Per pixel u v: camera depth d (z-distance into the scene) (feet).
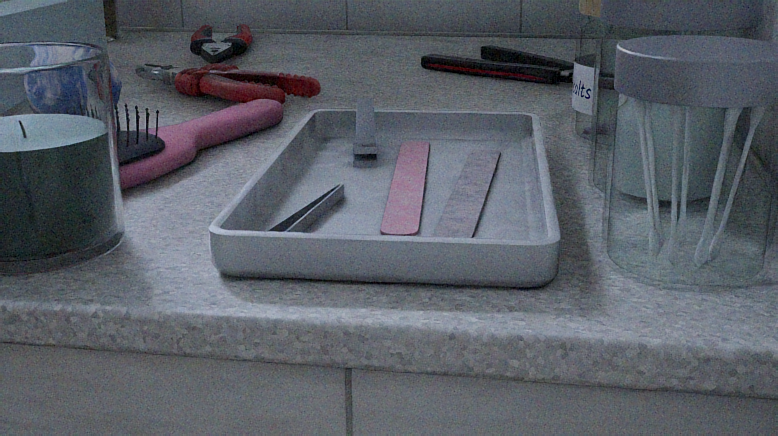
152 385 1.311
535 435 1.238
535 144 1.804
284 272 1.343
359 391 1.261
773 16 1.853
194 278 1.368
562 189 1.763
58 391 1.339
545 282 1.314
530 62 2.924
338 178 1.782
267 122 2.195
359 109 1.965
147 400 1.320
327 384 1.265
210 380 1.293
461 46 3.393
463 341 1.199
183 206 1.682
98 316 1.276
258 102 2.225
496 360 1.200
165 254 1.460
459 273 1.312
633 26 1.559
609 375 1.181
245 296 1.306
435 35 3.632
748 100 1.213
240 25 3.526
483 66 2.816
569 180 1.818
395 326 1.216
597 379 1.185
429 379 1.238
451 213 1.561
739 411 1.182
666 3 1.517
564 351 1.181
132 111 2.418
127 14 3.823
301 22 3.718
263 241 1.330
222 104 2.491
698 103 1.217
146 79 2.832
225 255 1.345
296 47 3.397
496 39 3.547
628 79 1.279
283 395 1.282
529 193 1.677
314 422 1.287
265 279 1.363
